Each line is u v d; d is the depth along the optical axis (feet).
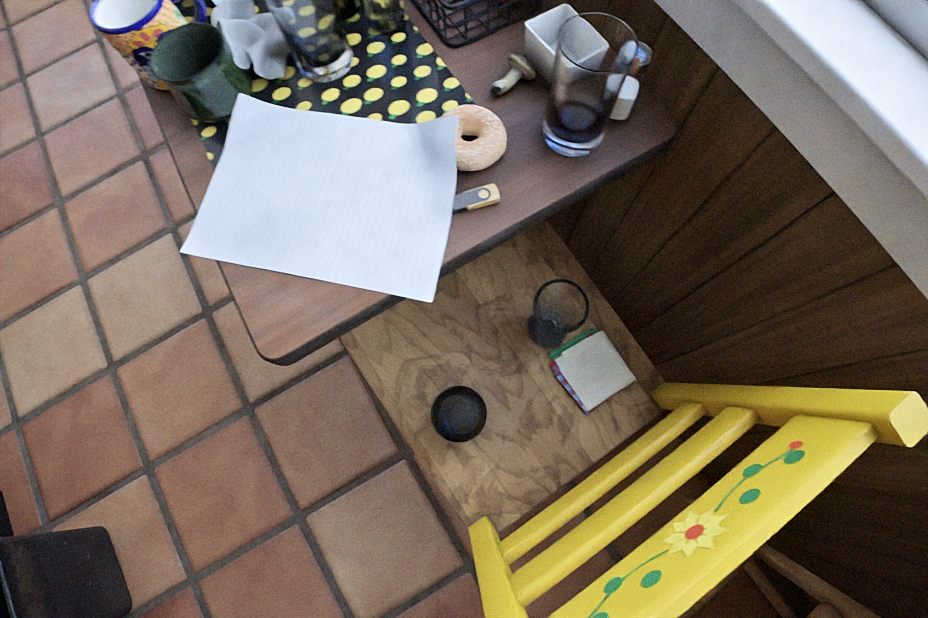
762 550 2.504
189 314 4.124
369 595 3.456
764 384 2.349
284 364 1.549
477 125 1.647
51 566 2.949
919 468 1.673
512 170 1.673
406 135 1.713
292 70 1.823
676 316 2.836
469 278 2.584
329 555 3.539
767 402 1.503
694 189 2.075
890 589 2.194
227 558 3.550
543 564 1.512
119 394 3.934
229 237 1.616
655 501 1.504
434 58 1.824
